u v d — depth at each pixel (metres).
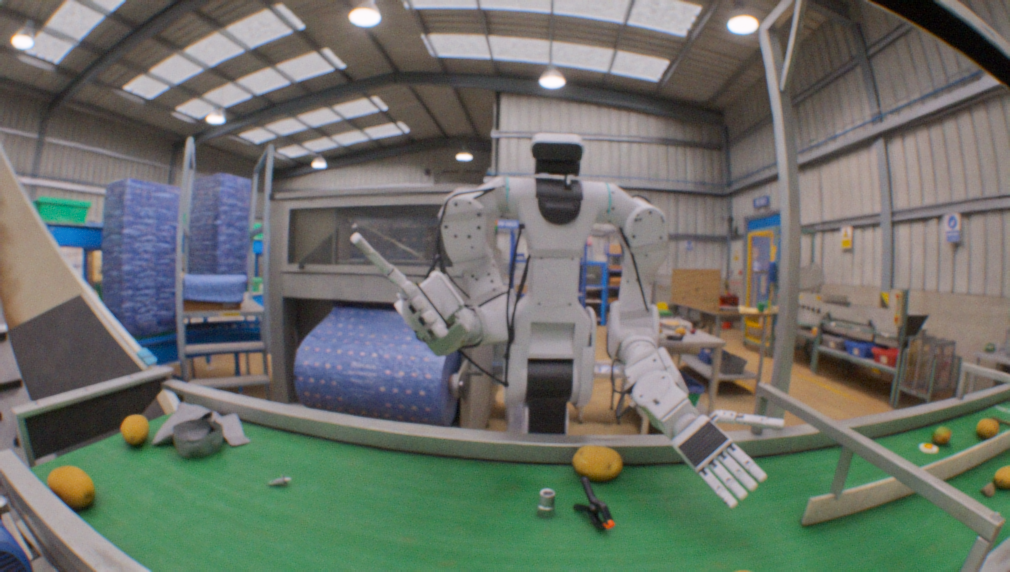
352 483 0.695
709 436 0.576
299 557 0.454
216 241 3.108
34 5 2.502
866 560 0.339
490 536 0.563
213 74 7.431
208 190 3.135
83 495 0.367
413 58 9.034
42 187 5.680
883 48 3.063
